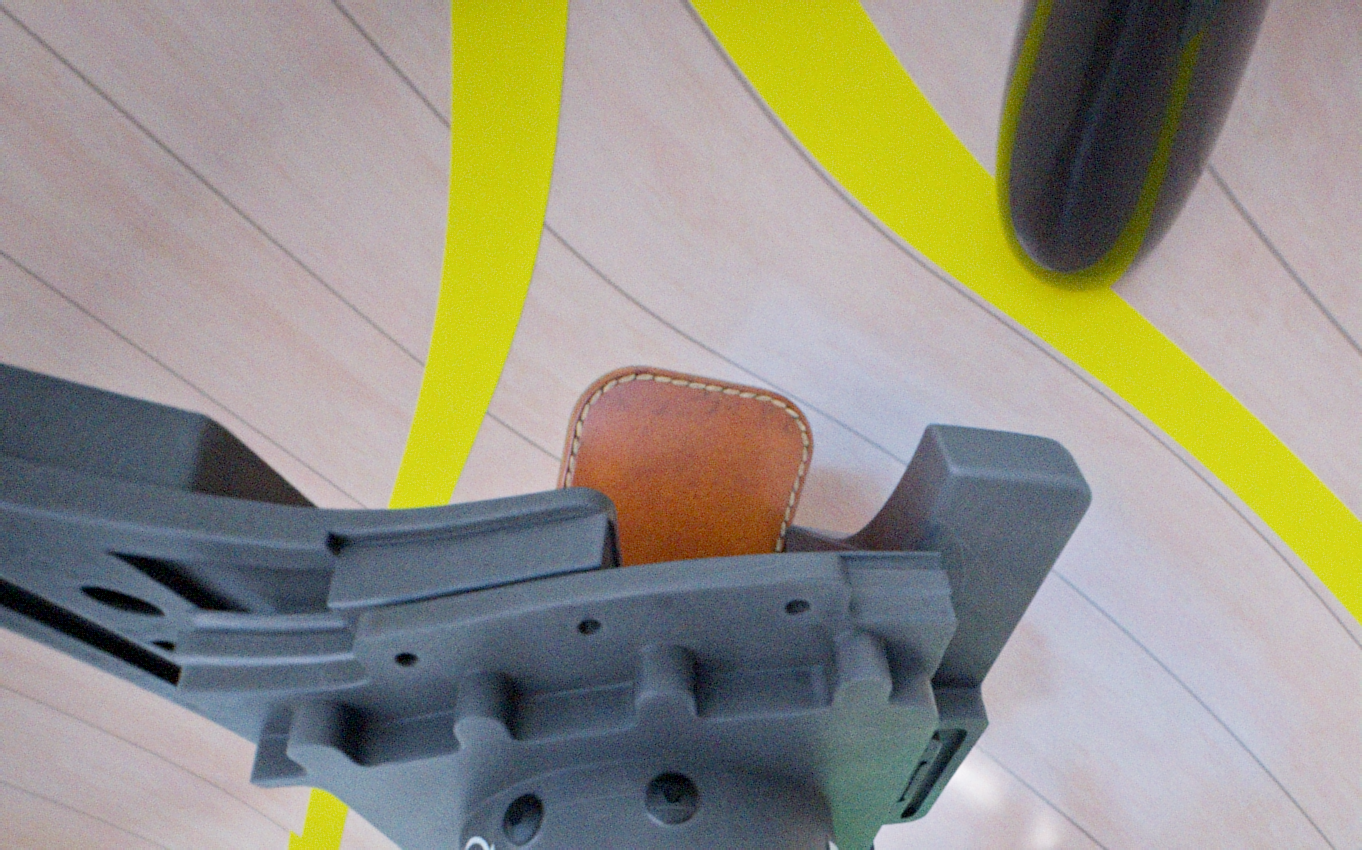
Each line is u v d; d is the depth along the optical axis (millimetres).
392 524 53
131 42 205
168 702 303
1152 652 246
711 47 182
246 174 211
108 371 242
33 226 228
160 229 221
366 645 50
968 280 196
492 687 60
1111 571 236
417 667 56
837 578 61
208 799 327
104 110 212
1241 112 175
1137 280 190
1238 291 188
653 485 144
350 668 55
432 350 221
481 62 191
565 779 72
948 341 206
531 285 209
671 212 196
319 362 229
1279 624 233
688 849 73
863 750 84
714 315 208
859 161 186
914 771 137
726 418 140
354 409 234
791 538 157
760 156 188
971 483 73
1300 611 230
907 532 87
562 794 72
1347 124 175
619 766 74
